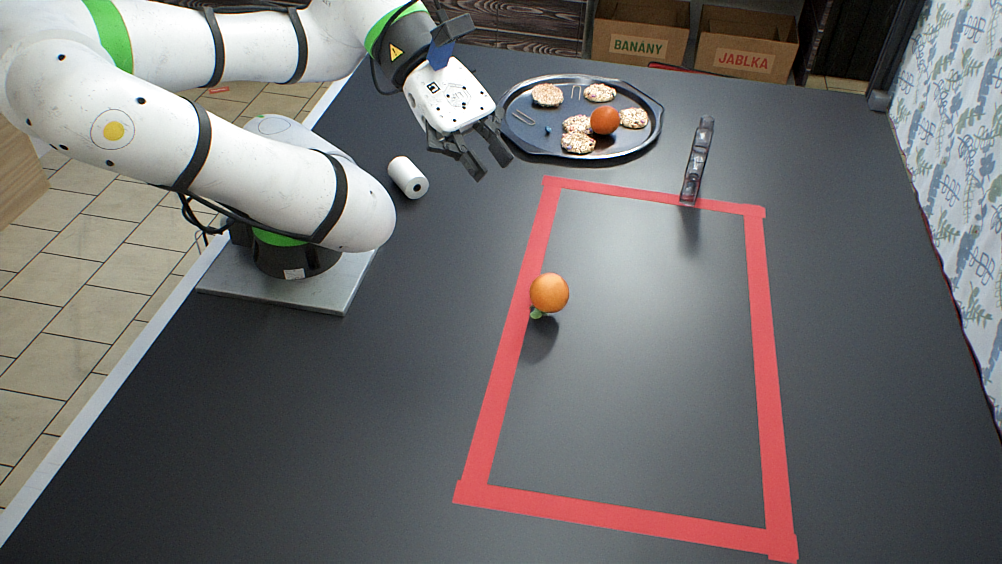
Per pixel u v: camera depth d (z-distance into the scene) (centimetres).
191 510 98.9
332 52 113.1
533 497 102.8
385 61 106.2
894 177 165.2
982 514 104.4
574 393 116.5
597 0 353.7
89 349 213.5
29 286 230.7
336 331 123.5
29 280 232.6
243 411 110.9
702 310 131.4
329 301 126.6
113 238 248.8
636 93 184.1
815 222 151.8
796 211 154.2
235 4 340.0
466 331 125.0
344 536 97.3
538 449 108.6
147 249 245.7
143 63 92.6
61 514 97.6
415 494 102.3
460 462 106.3
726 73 326.1
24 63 76.4
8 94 78.0
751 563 97.4
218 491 101.1
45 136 75.0
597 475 105.9
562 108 179.8
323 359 119.0
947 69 155.9
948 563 98.7
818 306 133.6
